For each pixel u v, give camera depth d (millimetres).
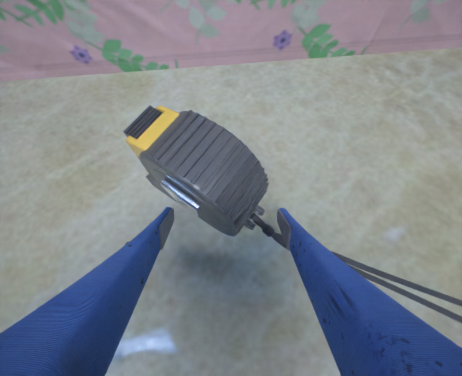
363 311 59
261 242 144
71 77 199
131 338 126
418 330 53
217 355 122
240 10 162
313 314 128
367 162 162
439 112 176
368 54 200
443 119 174
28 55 181
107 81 196
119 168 165
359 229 145
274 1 158
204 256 141
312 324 127
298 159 164
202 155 98
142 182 161
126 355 123
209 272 138
